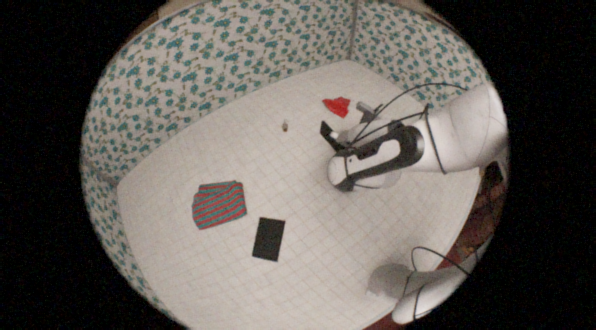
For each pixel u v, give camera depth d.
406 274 0.301
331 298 0.410
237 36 0.575
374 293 0.360
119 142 0.523
